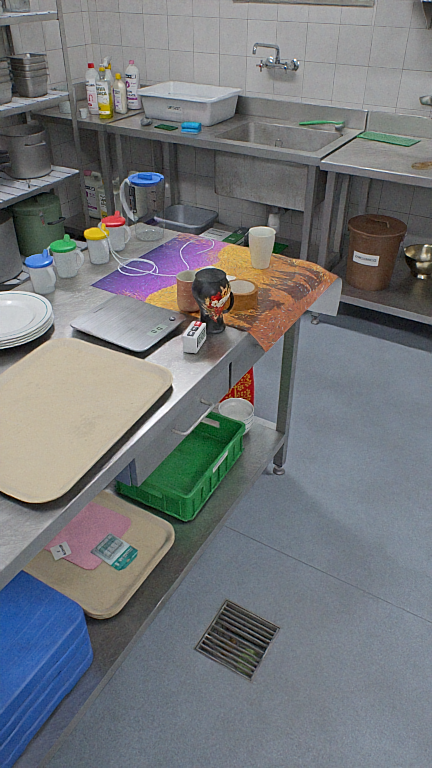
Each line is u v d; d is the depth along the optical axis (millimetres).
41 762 1289
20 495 1009
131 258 1841
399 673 1663
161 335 1432
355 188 3392
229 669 1672
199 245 1914
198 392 1331
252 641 1848
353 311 3345
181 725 1551
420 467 2330
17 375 1318
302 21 3078
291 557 1982
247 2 3170
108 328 1458
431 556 1986
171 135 3102
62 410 1219
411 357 2964
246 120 3363
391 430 2510
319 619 1798
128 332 1443
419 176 2520
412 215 3303
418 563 1963
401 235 2895
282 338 3110
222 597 1859
